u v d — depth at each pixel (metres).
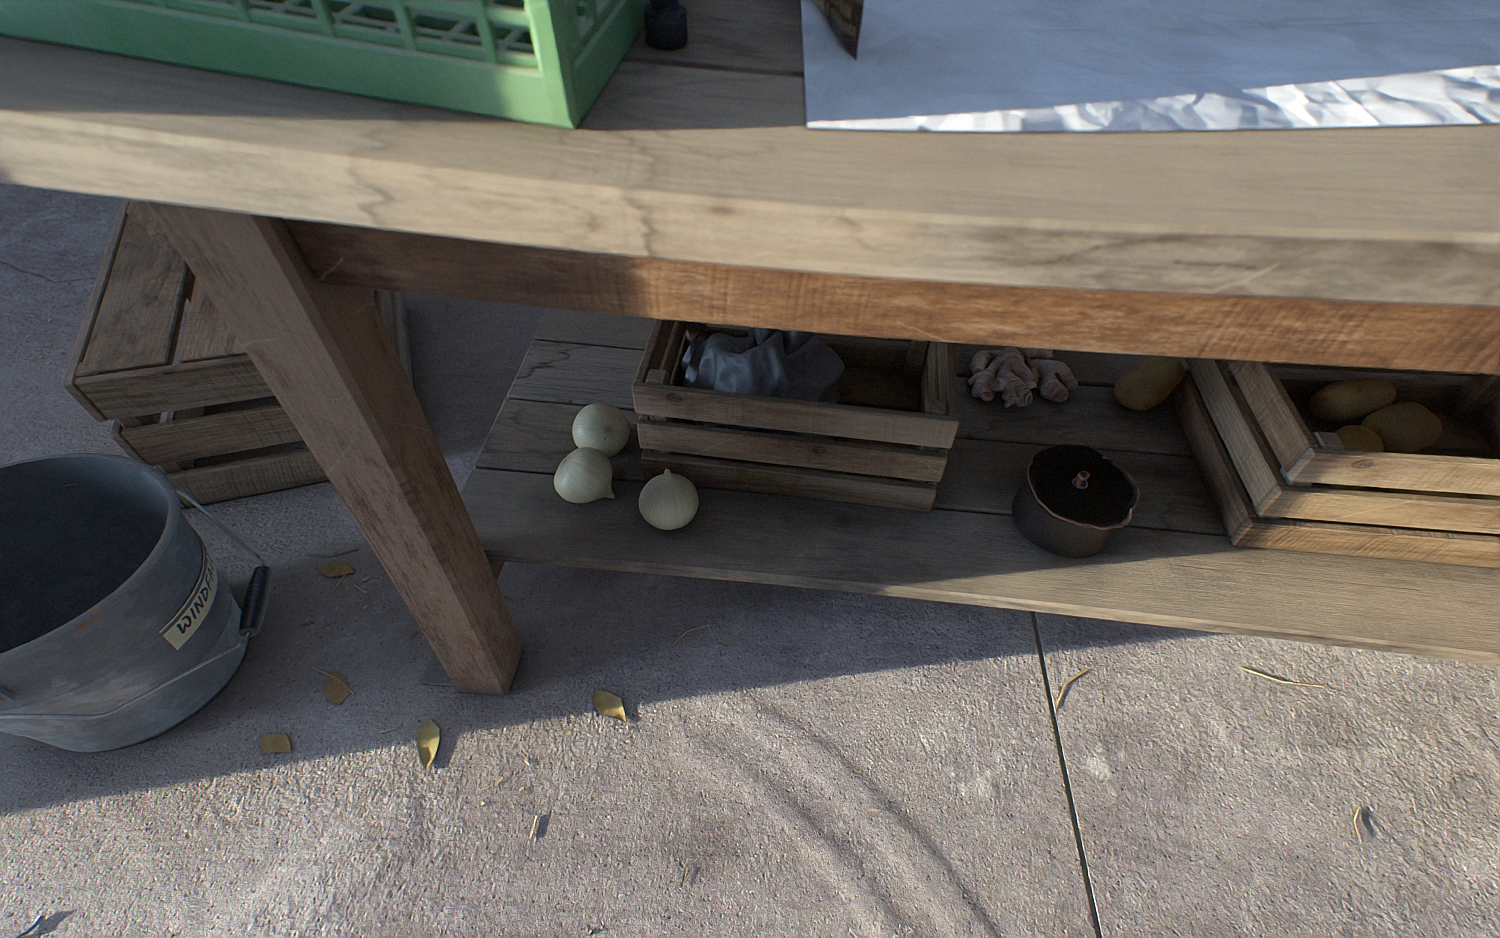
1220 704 1.062
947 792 0.965
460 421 1.362
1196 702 1.062
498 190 0.408
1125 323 0.524
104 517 1.002
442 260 0.534
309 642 1.074
